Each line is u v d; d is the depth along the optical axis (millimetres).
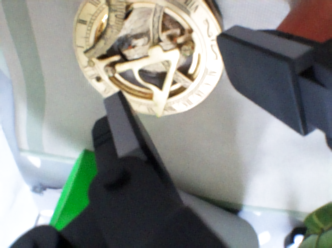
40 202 315
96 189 54
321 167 202
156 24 132
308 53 62
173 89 160
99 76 157
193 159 221
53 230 50
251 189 233
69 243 51
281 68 65
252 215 260
